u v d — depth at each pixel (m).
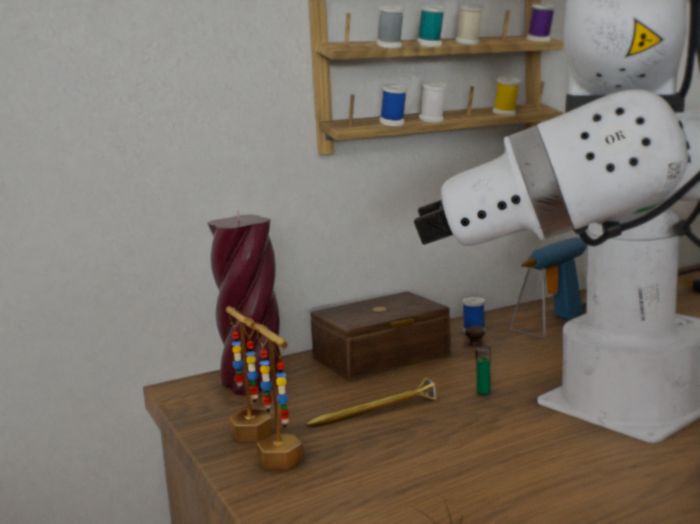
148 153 0.849
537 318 1.049
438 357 0.926
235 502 0.634
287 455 0.678
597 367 0.721
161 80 0.840
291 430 0.757
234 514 0.617
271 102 0.901
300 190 0.938
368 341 0.873
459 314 1.081
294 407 0.810
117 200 0.843
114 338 0.870
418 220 0.554
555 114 1.013
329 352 0.902
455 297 1.073
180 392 0.865
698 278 1.132
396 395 0.795
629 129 0.499
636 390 0.709
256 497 0.640
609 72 0.539
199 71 0.857
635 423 0.716
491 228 0.532
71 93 0.802
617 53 0.519
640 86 0.561
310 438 0.738
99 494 0.896
